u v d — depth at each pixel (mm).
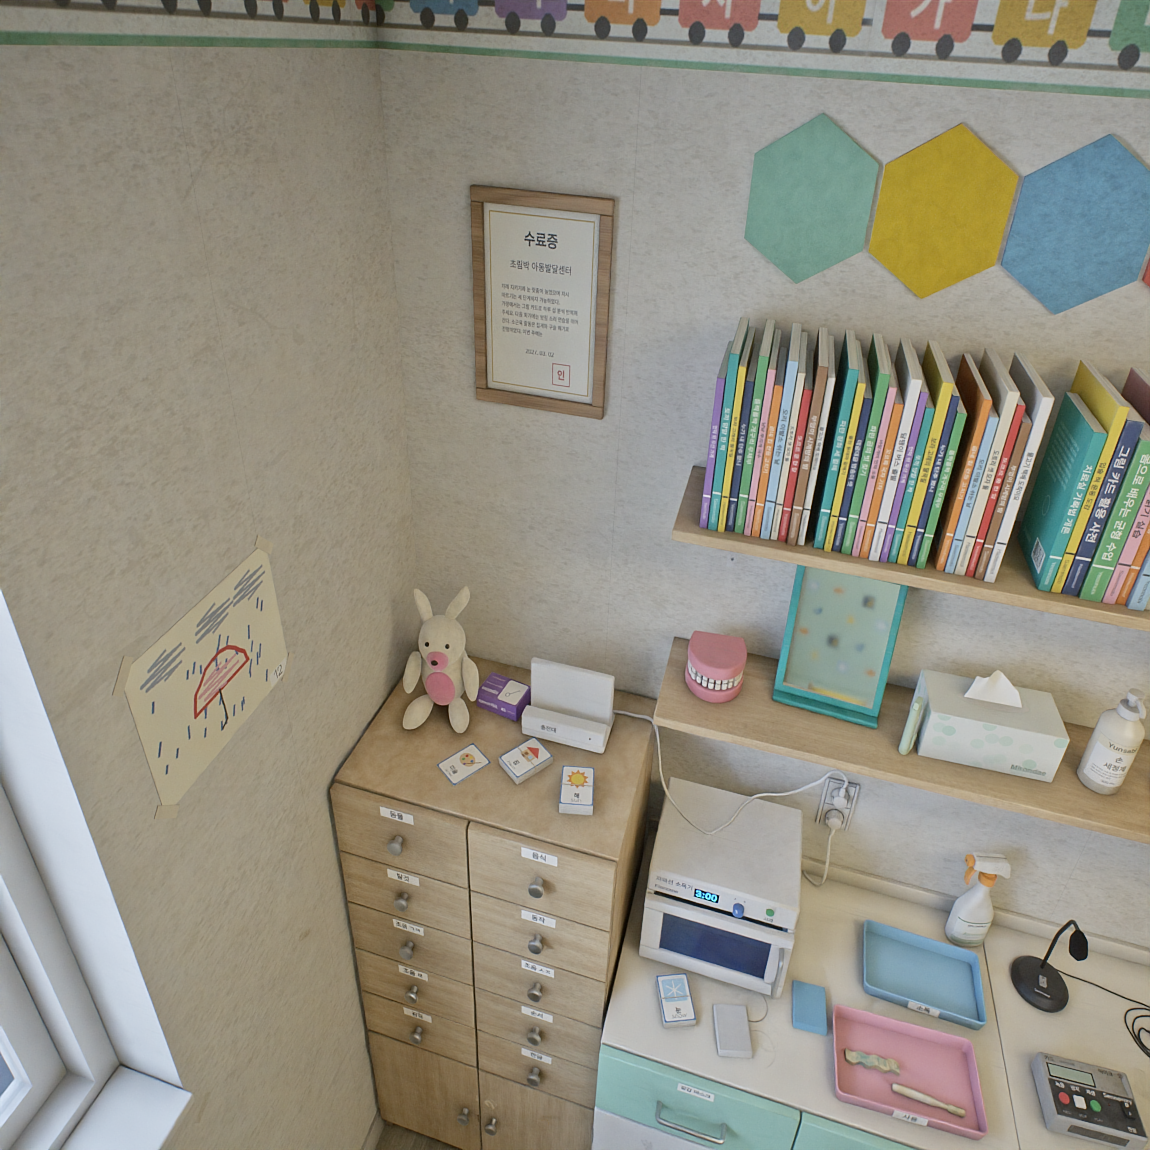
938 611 1463
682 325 1360
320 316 1249
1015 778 1364
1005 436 1089
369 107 1298
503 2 1217
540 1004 1604
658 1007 1553
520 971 1572
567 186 1311
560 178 1309
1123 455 1060
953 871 1722
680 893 1535
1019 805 1317
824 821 1748
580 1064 1666
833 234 1225
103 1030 1176
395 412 1549
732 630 1605
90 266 826
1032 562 1209
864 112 1152
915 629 1492
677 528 1271
